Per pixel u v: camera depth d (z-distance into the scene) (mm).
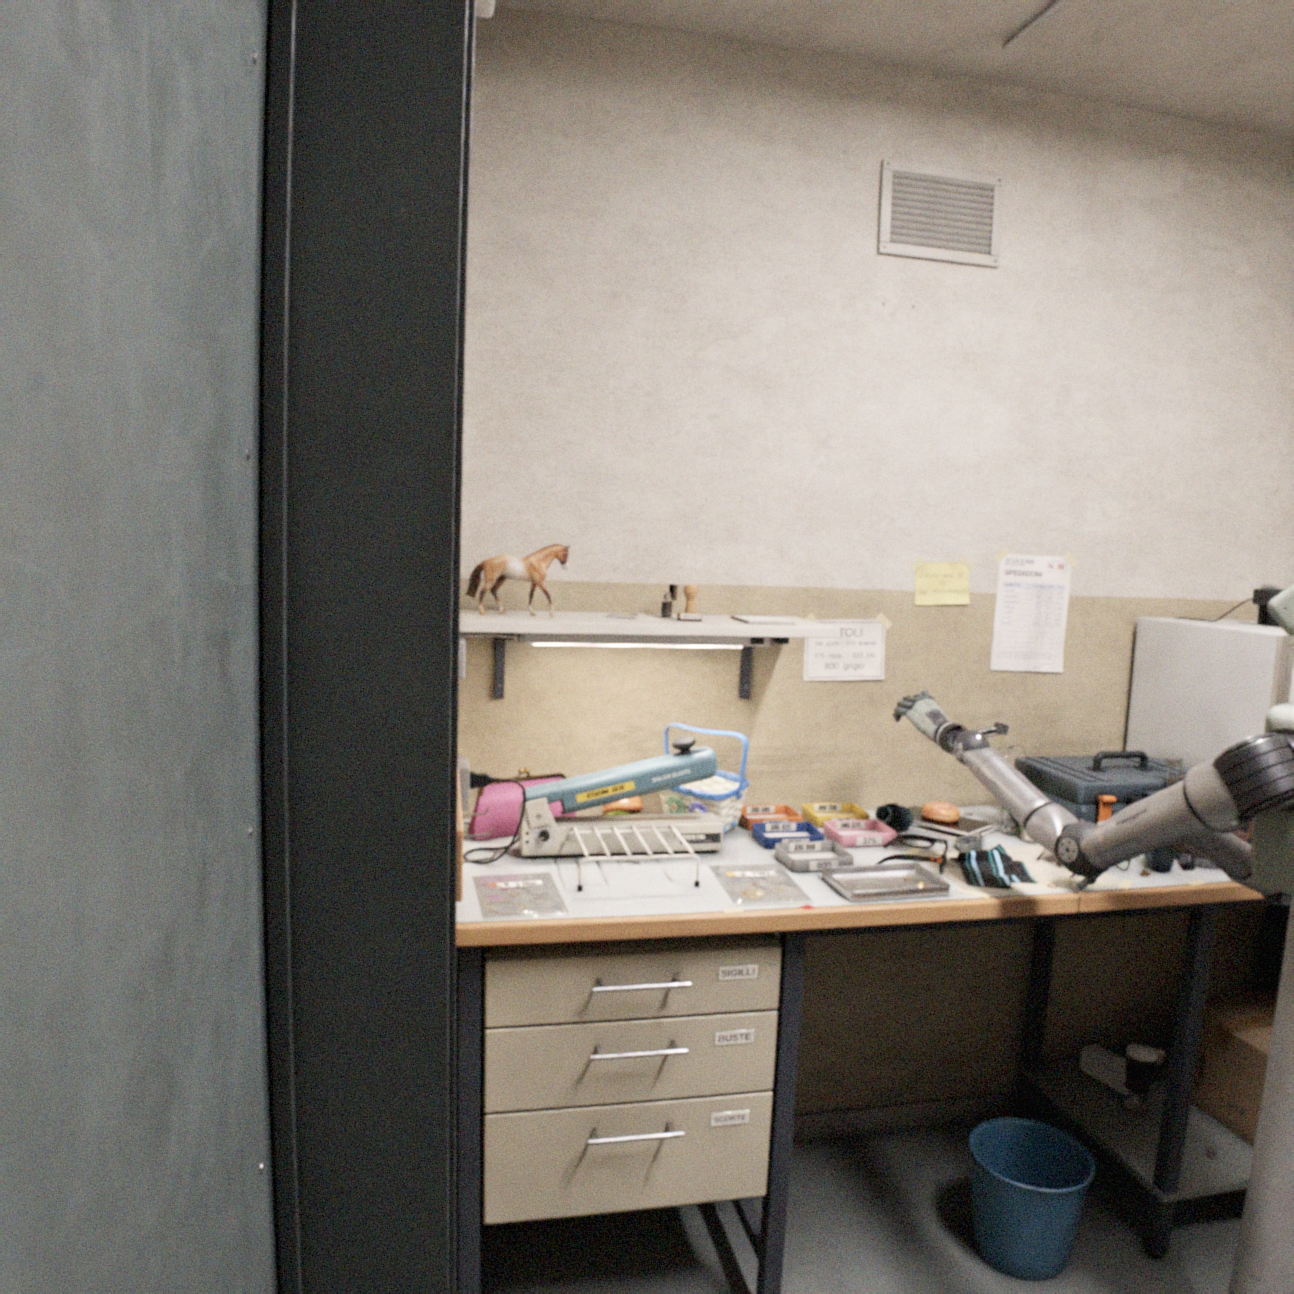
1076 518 2467
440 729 839
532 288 2132
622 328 2181
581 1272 2008
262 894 812
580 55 2093
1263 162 2466
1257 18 1913
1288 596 1465
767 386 2264
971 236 2317
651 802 2322
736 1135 1808
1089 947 2627
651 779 1989
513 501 2177
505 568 2018
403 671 827
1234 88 2224
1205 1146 2214
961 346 2350
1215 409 2517
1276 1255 1498
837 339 2285
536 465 2178
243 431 697
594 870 1908
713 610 2299
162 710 502
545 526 2197
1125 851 1562
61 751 364
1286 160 2480
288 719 812
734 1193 1822
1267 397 2546
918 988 2530
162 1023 499
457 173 789
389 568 815
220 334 615
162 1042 498
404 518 813
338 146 768
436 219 790
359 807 832
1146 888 1890
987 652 2458
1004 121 2307
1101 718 2550
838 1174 2367
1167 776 2133
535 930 1630
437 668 832
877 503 2352
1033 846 2151
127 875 444
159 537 492
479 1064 1690
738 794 2140
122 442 430
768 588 2320
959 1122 2594
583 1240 2106
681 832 2012
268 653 790
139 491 457
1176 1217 2205
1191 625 2313
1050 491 2443
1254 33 1972
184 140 510
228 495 652
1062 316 2396
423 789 842
